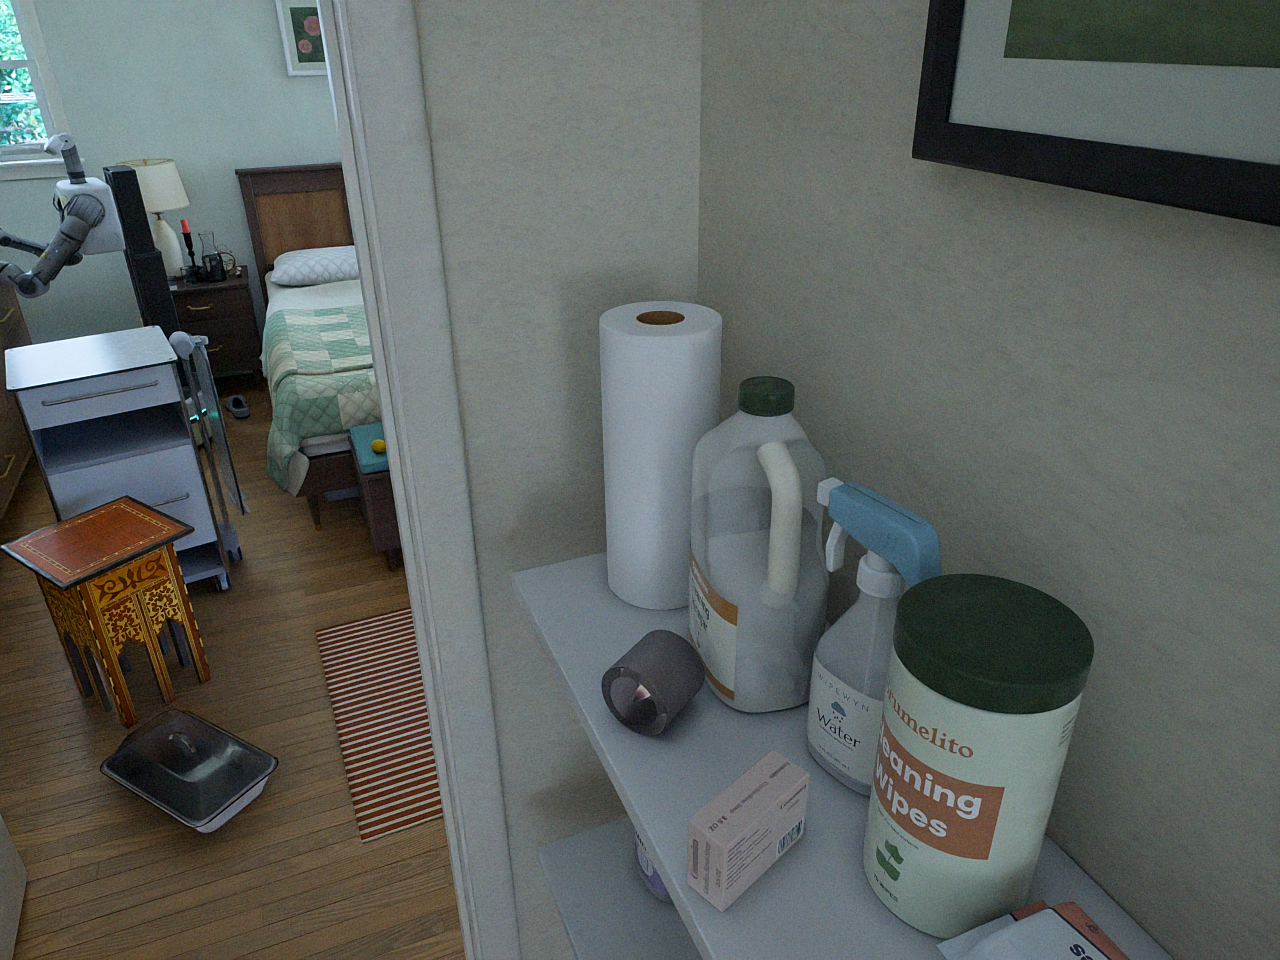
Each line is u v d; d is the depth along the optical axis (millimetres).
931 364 652
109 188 3724
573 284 933
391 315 867
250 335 4705
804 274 786
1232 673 475
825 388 789
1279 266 414
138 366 2705
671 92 889
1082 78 472
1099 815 581
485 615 1063
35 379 2618
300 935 1964
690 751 705
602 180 899
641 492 819
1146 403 493
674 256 964
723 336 954
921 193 628
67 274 4654
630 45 855
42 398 2615
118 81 4399
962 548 658
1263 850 477
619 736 721
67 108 4366
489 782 1155
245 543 3464
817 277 768
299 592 3157
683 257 969
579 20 828
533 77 833
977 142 537
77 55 4296
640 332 760
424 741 2482
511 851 1244
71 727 2562
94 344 2901
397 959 1910
